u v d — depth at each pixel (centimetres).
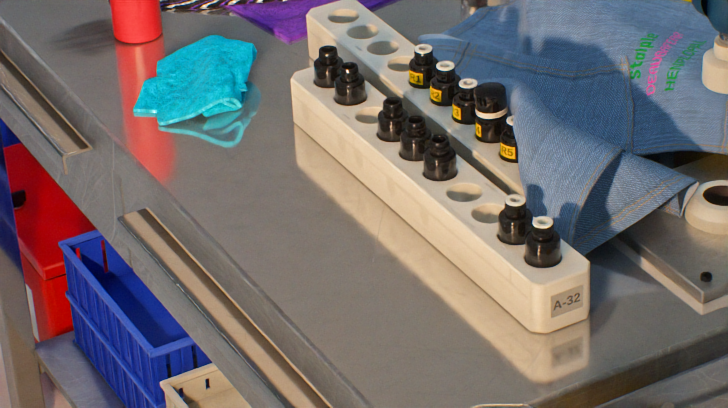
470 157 191.9
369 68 206.4
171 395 249.3
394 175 189.8
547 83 208.1
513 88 192.4
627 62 201.0
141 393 262.4
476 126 192.4
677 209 185.6
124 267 280.8
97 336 273.1
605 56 203.8
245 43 214.2
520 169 182.0
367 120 199.7
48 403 303.7
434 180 186.9
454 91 198.0
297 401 176.7
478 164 190.9
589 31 207.0
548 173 180.5
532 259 174.0
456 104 194.9
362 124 196.2
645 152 196.2
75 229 302.5
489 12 223.7
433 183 186.4
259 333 185.5
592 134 200.1
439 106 198.4
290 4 229.2
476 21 223.4
